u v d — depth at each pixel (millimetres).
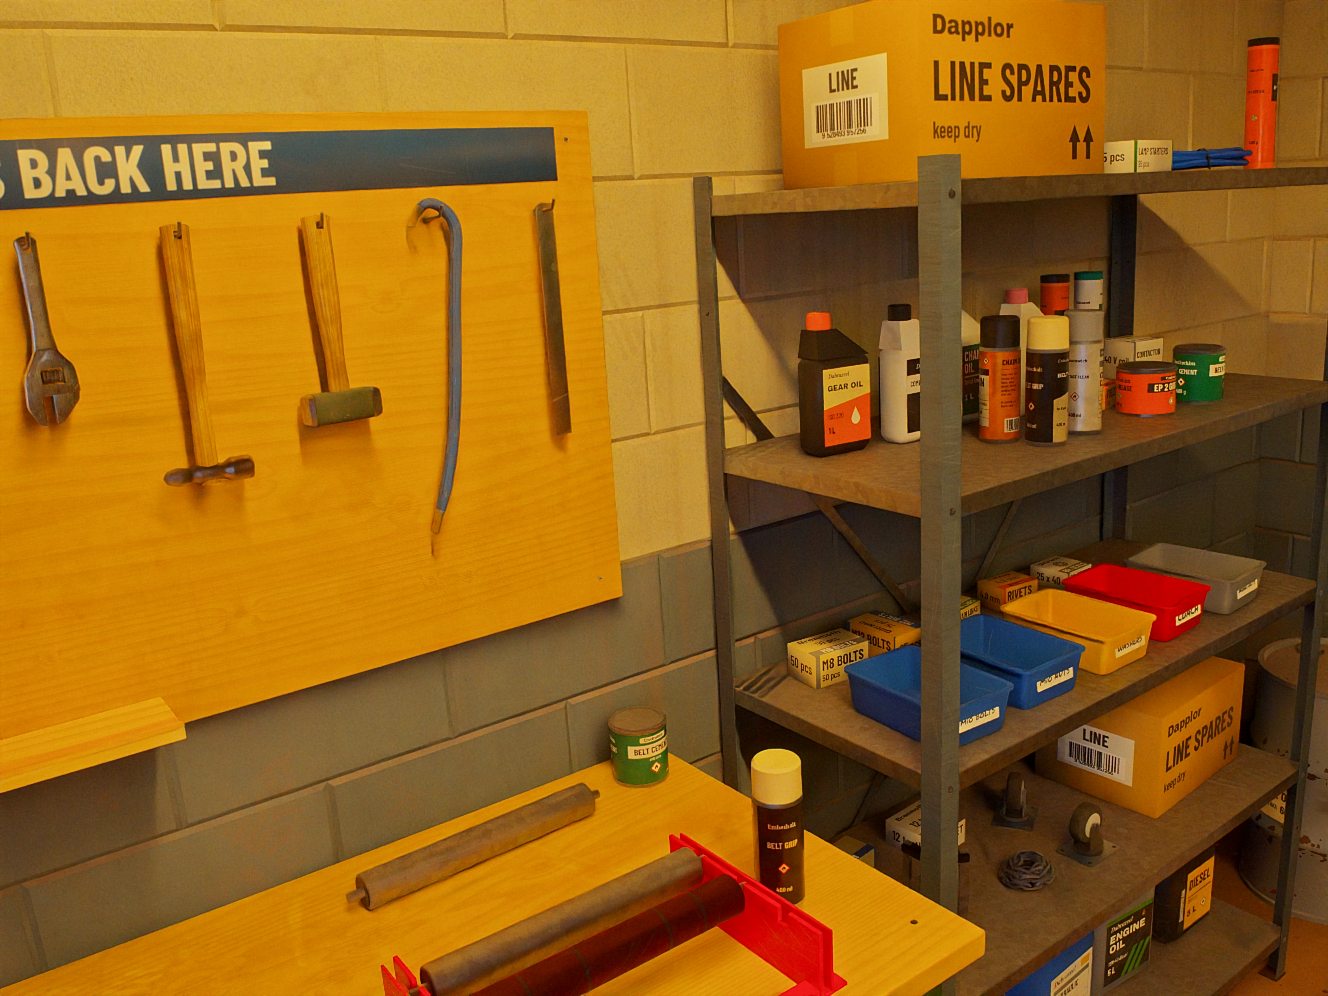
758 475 1793
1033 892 2005
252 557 1440
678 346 1827
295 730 1545
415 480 1558
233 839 1516
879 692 1759
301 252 1413
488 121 1534
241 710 1495
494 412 1613
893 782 2340
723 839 1605
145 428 1337
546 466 1680
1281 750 2659
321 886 1544
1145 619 1964
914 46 1490
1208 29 2595
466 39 1531
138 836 1438
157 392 1338
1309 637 2315
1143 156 1758
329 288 1401
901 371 1808
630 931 1248
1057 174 1675
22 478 1265
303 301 1425
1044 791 2344
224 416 1390
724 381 1882
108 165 1264
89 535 1318
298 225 1405
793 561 2061
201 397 1330
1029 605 2085
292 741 1545
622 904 1322
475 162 1531
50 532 1292
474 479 1612
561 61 1618
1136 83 2456
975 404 1965
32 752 1256
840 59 1612
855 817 2275
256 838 1535
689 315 1831
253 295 1387
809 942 1256
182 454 1367
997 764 1672
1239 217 2809
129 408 1322
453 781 1709
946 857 1629
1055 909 1952
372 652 1561
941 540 1504
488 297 1578
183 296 1301
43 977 1370
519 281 1603
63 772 1230
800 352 1775
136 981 1357
